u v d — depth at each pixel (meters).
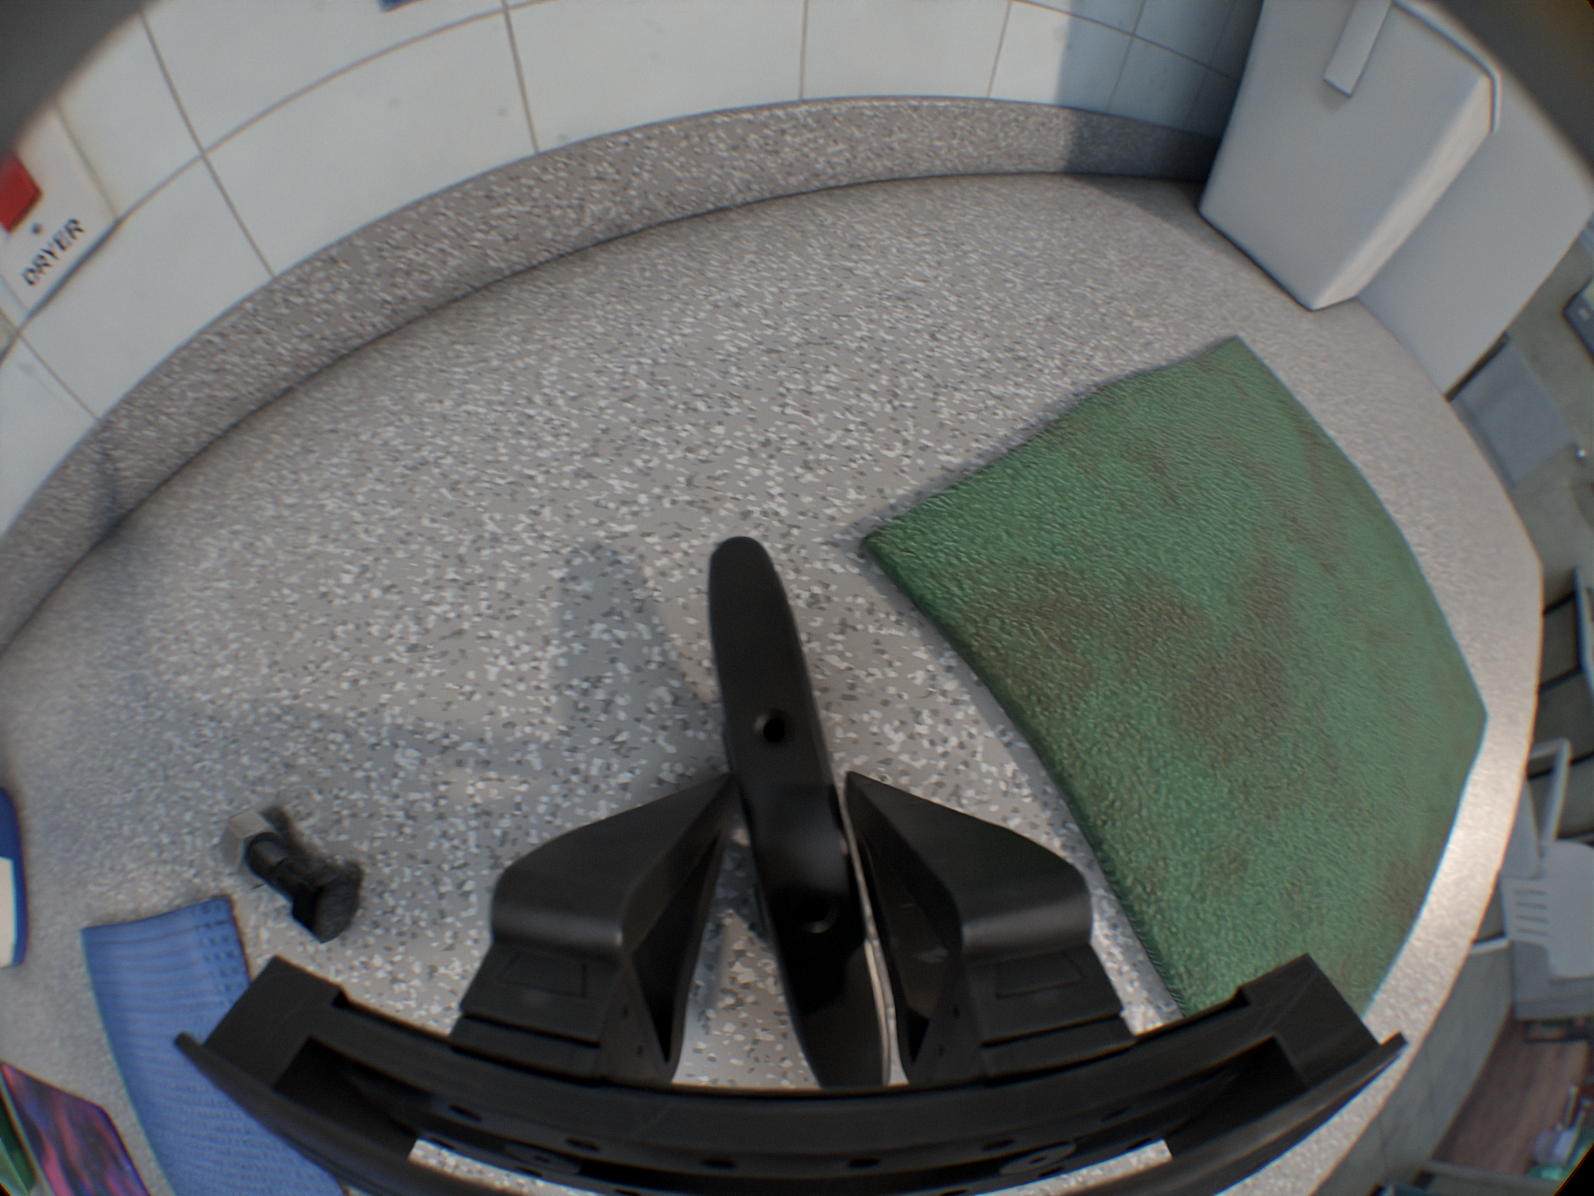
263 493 0.185
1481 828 0.116
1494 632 0.171
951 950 0.061
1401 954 0.100
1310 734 0.146
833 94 0.242
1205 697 0.153
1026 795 0.145
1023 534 0.178
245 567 0.168
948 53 0.233
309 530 0.177
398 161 0.169
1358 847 0.123
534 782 0.143
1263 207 0.279
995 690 0.155
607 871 0.069
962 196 0.298
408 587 0.168
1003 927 0.058
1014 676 0.155
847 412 0.204
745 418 0.201
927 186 0.301
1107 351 0.233
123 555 0.167
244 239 0.146
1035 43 0.235
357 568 0.170
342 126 0.137
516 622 0.164
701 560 0.175
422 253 0.205
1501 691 0.151
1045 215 0.297
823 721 0.154
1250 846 0.130
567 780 0.144
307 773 0.136
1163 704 0.153
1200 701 0.153
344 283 0.191
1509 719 0.142
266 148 0.120
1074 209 0.308
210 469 0.192
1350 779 0.136
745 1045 0.113
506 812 0.139
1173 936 0.118
